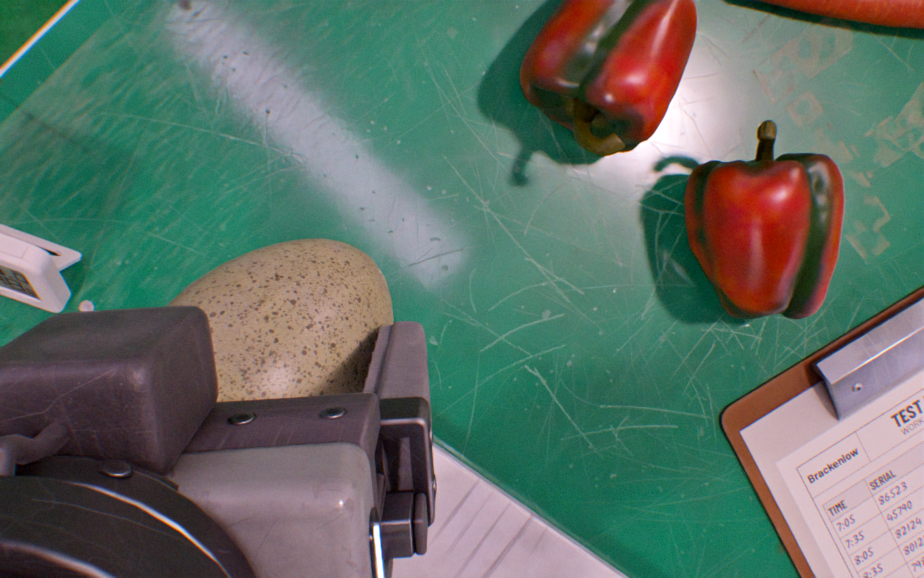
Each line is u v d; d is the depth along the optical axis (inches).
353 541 4.21
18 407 4.12
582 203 17.59
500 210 17.34
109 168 16.16
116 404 4.13
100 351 4.27
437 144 17.05
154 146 16.25
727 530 18.61
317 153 16.71
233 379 7.13
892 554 19.07
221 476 4.29
